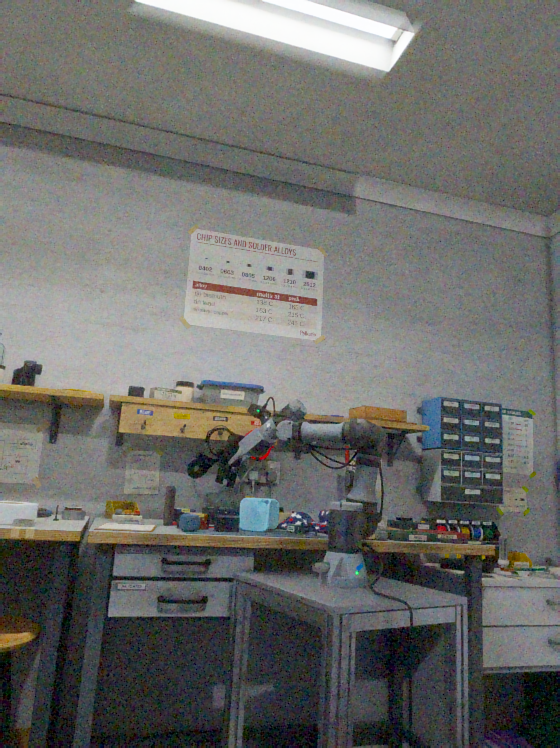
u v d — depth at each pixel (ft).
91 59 6.425
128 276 7.377
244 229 7.971
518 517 8.370
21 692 6.189
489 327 8.853
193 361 7.414
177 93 6.900
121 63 6.459
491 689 7.659
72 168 7.431
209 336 7.538
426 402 8.135
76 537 4.780
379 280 8.444
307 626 7.199
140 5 5.655
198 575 5.105
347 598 4.115
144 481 6.948
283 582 4.651
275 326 7.831
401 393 8.198
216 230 7.848
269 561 7.215
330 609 3.827
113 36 6.072
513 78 6.326
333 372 7.954
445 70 6.268
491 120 7.044
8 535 4.639
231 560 5.212
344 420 7.088
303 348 7.892
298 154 8.003
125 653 6.551
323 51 5.624
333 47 5.637
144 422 6.207
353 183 8.511
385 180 8.510
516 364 8.869
